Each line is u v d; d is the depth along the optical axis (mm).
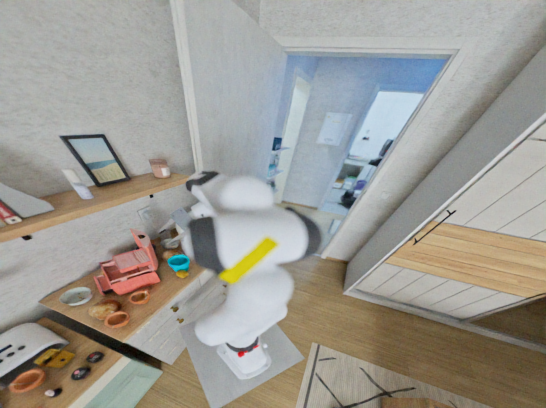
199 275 953
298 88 2380
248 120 1175
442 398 1242
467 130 1158
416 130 1236
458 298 1505
